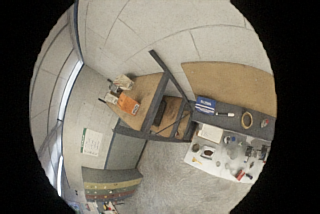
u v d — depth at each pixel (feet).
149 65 1.604
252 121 0.585
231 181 1.503
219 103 1.316
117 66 2.186
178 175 4.349
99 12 0.409
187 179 3.784
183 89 1.937
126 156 6.012
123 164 5.860
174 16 0.463
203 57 0.806
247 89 0.523
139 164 7.017
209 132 2.205
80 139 3.248
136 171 6.444
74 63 6.829
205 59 0.814
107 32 0.879
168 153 5.706
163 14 0.479
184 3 0.264
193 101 2.283
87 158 3.523
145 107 1.464
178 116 2.153
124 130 0.984
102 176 3.615
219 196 1.408
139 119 1.452
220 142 1.792
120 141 5.462
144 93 1.656
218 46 0.511
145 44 1.053
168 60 1.231
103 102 3.927
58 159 4.692
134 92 1.979
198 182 3.169
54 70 2.495
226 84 0.824
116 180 4.042
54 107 4.536
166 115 2.431
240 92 0.692
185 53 0.921
